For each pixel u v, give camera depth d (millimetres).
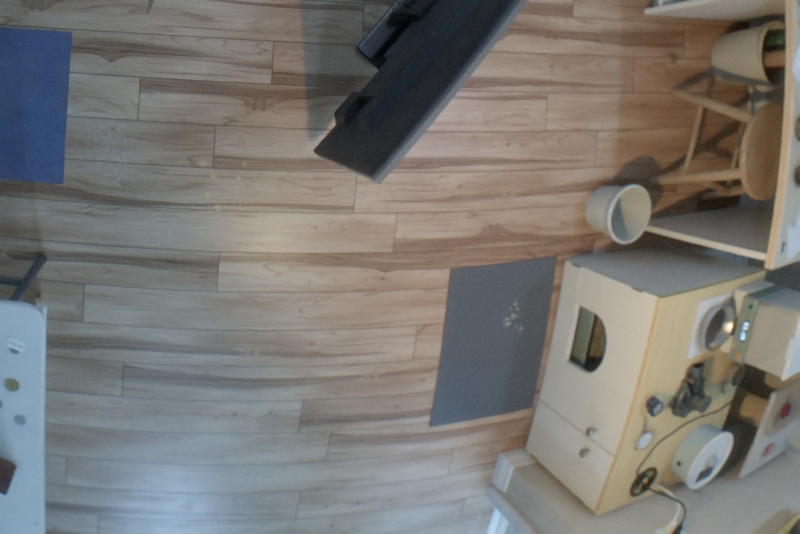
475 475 1835
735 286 1362
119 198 1935
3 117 1947
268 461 1848
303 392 1875
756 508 918
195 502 1829
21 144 1940
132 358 1884
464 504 1821
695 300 1360
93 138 1951
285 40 1985
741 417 1357
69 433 1854
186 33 1984
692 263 1619
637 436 1318
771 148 1516
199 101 1965
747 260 1818
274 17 1991
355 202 1939
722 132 1964
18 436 1159
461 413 1859
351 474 1841
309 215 1934
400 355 1888
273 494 1833
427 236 1928
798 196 1192
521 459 1778
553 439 1676
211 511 1825
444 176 1948
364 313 1903
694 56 1992
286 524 1819
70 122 1955
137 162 1946
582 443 1514
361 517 1821
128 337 1891
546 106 1971
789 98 1231
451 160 1953
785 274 1571
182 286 1909
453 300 1902
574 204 1939
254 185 1942
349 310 1904
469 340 1887
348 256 1922
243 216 1932
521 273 1910
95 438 1853
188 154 1950
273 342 1893
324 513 1824
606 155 1955
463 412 1859
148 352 1887
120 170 1943
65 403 1865
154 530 1815
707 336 1339
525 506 1585
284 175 1946
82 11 1988
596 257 1879
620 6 2007
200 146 1952
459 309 1899
